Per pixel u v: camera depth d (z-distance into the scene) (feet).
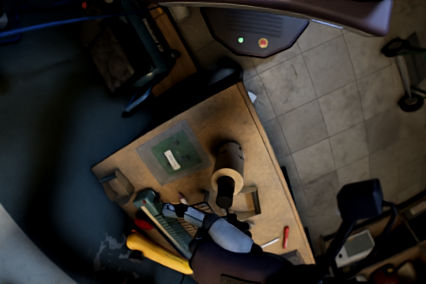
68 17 2.519
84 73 2.632
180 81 4.057
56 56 2.175
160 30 3.622
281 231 2.183
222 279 0.472
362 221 5.459
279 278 0.407
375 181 0.280
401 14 2.776
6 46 1.434
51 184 1.680
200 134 1.765
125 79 2.470
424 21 2.642
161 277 2.537
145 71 2.701
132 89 3.710
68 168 1.952
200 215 0.645
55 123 1.955
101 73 2.467
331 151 4.554
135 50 2.513
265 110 4.389
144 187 2.186
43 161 1.674
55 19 2.242
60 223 1.611
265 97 4.257
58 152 1.889
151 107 4.136
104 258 1.906
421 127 3.743
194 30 3.836
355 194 0.288
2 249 0.959
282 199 1.957
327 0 0.760
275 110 4.350
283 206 1.999
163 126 1.786
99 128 2.624
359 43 3.336
